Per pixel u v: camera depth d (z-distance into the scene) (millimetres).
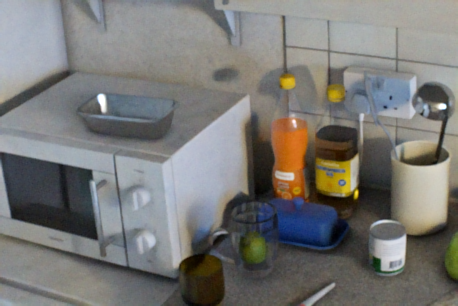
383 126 1798
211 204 1920
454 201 1950
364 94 1893
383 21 1539
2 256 1969
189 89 2046
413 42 1849
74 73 2187
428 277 1700
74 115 1953
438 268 1725
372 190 2020
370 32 1885
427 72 1863
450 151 1912
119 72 2238
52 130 1889
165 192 1750
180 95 2018
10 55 2099
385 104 1895
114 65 2236
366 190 2022
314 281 1715
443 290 1658
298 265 1768
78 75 2172
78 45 2262
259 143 2135
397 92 1871
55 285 1857
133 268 1903
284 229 1830
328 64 1963
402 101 1874
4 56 2081
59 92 2081
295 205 1835
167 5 2093
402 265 1719
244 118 1997
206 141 1859
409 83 1850
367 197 1993
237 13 2010
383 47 1886
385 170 2004
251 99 2095
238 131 1981
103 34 2212
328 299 1659
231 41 2047
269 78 2050
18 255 1970
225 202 1977
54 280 1874
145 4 2120
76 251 1934
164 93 2034
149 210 1787
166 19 2110
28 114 1975
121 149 1797
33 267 1923
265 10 1635
